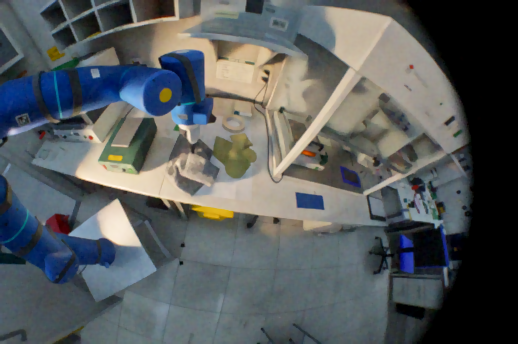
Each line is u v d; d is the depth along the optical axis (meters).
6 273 0.361
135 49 0.568
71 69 0.151
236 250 1.180
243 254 1.161
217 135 0.683
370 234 1.082
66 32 0.315
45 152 0.697
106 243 0.606
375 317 0.564
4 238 0.115
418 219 0.420
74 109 0.197
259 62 0.495
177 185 0.549
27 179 1.517
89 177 0.599
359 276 0.884
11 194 0.137
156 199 1.313
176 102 0.282
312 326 0.750
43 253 0.203
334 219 0.492
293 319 0.828
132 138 0.559
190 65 0.232
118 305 0.931
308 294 0.924
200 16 0.394
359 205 0.509
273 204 0.538
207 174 0.537
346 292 0.840
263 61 0.434
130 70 0.239
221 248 1.192
